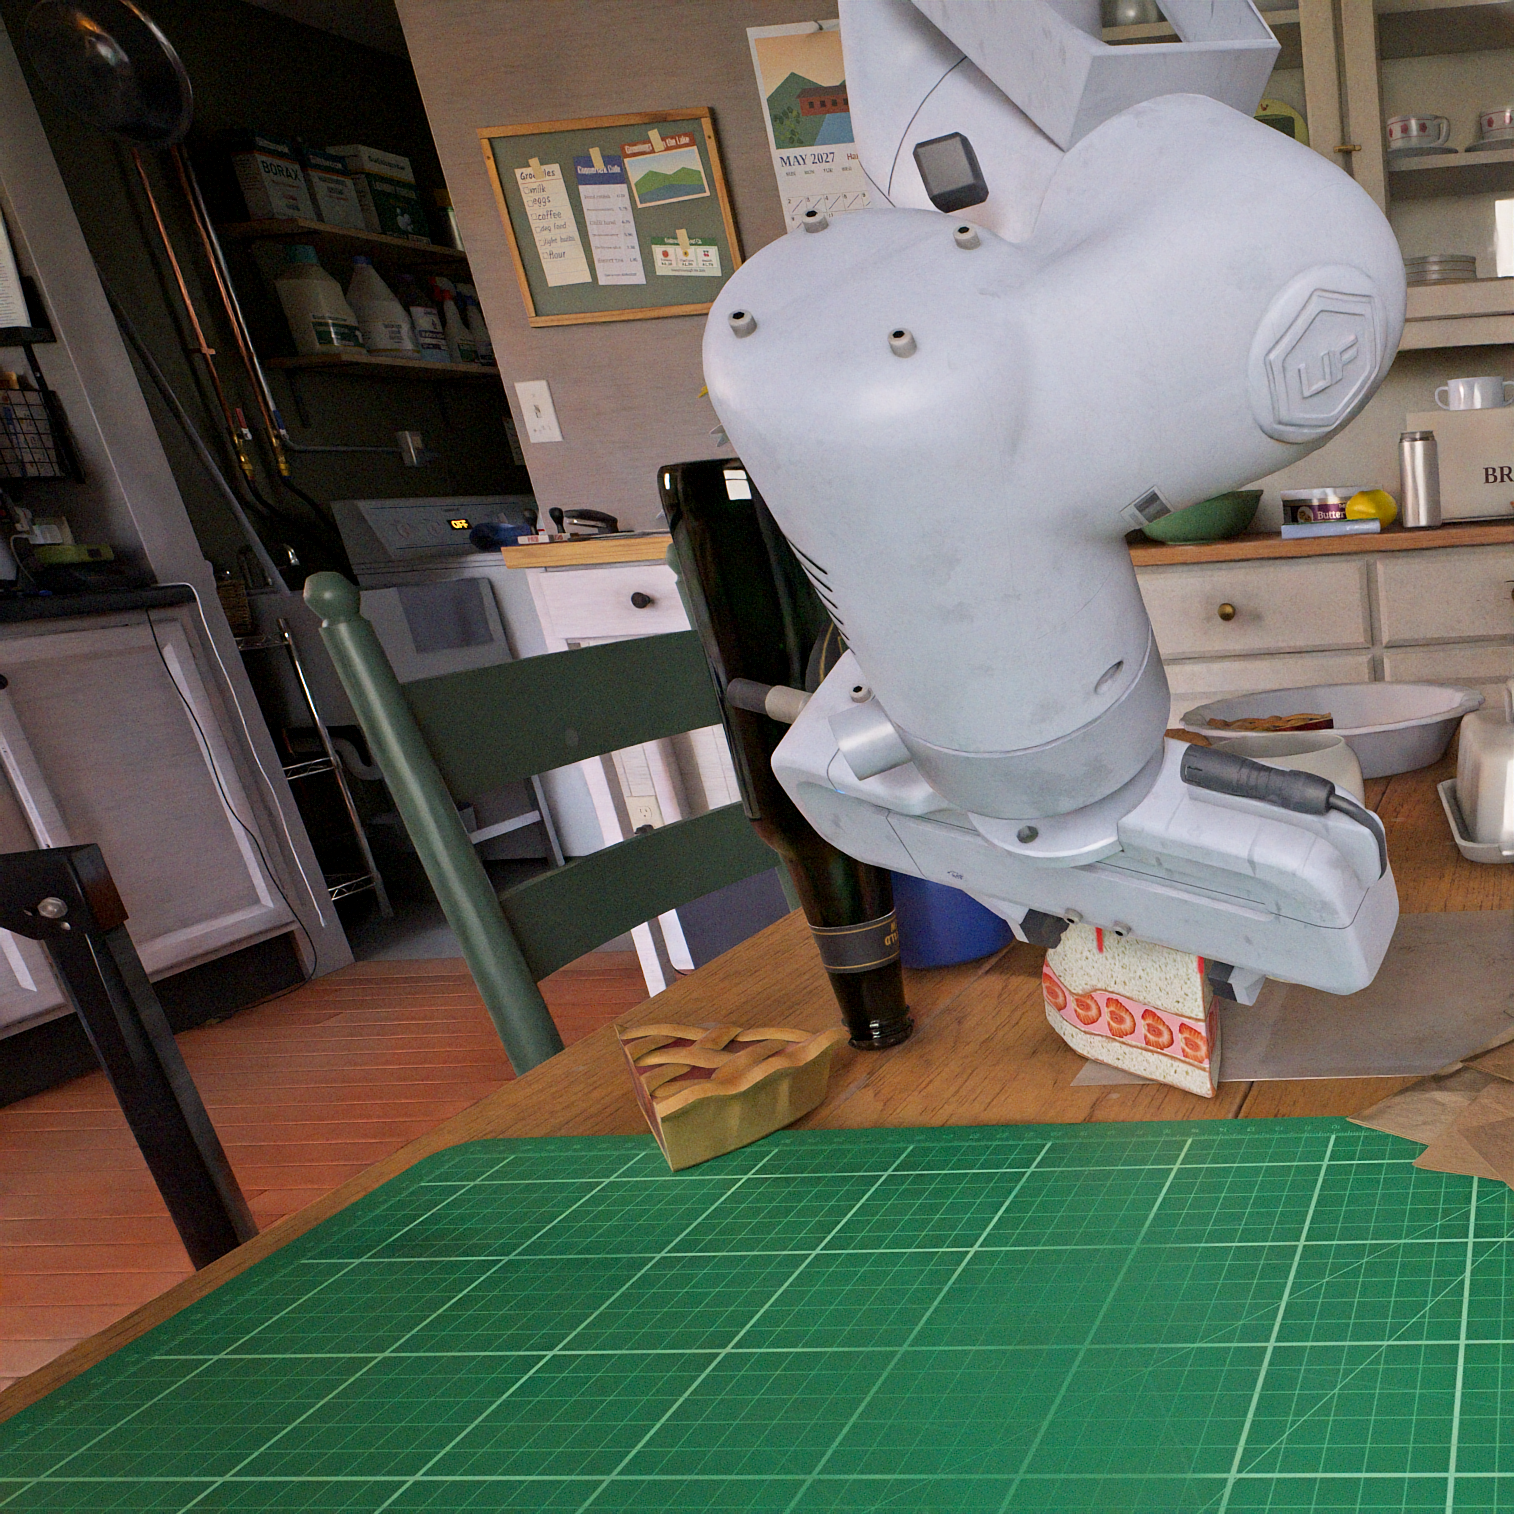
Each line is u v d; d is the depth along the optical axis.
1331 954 0.423
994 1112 0.510
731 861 1.111
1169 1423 0.329
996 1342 0.365
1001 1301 0.384
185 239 3.598
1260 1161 0.453
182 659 2.926
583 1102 0.543
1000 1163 0.463
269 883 3.109
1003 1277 0.395
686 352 2.702
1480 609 2.362
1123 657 0.352
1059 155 0.301
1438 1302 0.370
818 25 2.476
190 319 3.576
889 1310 0.383
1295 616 2.387
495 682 0.902
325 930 3.319
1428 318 2.306
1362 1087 0.510
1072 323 0.281
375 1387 0.363
